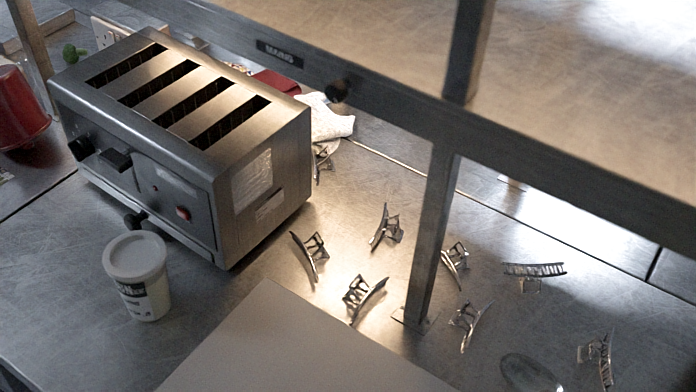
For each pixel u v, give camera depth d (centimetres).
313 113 127.5
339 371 92.7
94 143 105.7
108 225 112.0
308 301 102.4
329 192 119.4
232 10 80.4
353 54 74.6
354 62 73.5
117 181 109.0
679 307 104.1
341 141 129.5
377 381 91.8
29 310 99.4
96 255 107.3
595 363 95.1
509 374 93.1
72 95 101.5
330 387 90.9
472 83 67.9
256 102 103.9
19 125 116.9
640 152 64.3
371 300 102.9
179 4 85.4
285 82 139.9
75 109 103.1
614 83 72.4
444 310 102.1
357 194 119.3
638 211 63.1
